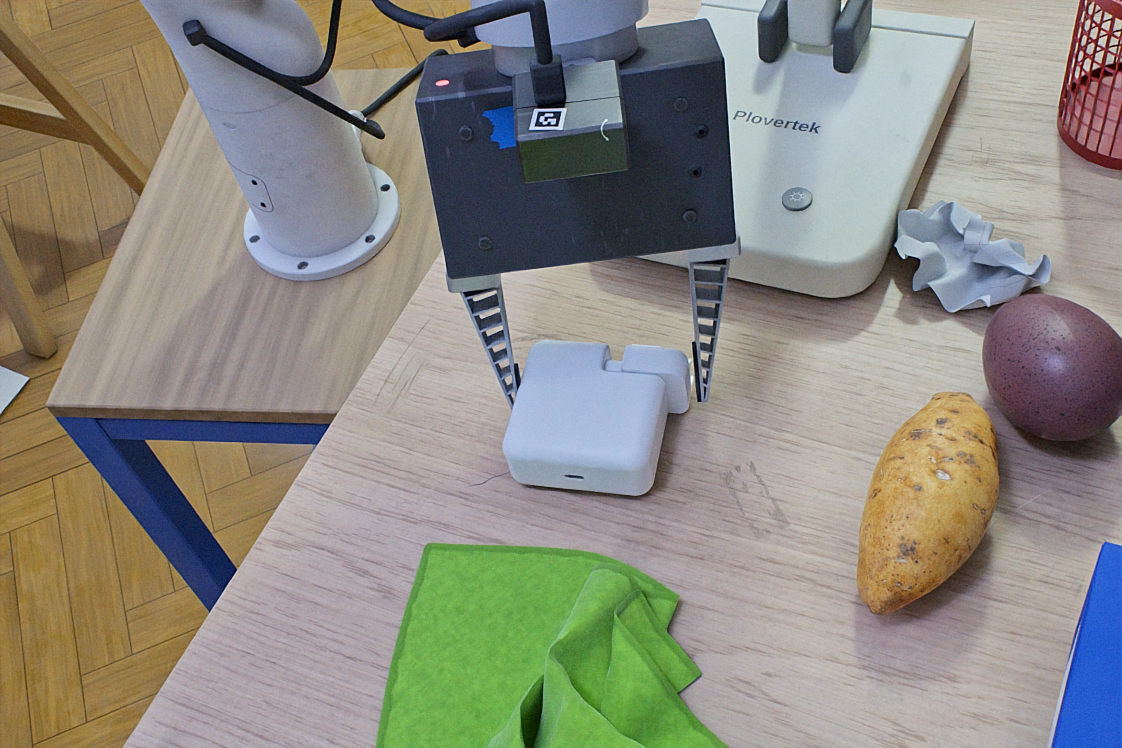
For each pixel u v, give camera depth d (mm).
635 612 584
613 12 538
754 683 575
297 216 980
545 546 634
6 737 1480
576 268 741
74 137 1852
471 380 705
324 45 2154
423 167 1071
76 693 1498
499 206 578
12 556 1630
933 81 739
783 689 571
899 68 750
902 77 745
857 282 683
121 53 2230
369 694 603
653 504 638
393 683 602
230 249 1050
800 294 702
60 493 1678
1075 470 612
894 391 655
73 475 1692
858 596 591
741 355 684
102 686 1498
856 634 581
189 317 1011
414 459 679
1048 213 707
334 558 650
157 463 1080
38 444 1734
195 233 1068
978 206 718
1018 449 623
